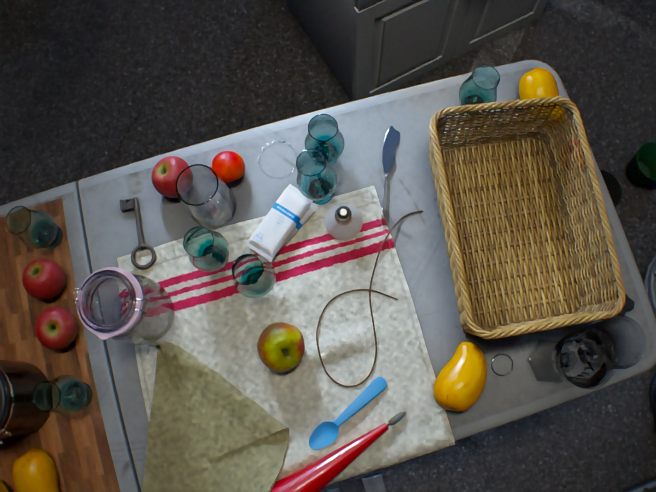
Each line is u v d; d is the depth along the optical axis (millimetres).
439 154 824
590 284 912
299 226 918
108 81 1806
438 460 1545
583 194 854
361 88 1668
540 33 1861
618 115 1793
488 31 1780
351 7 1313
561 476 1533
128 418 857
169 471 831
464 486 1528
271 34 1847
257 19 1861
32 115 1778
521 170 951
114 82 1805
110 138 1758
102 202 938
